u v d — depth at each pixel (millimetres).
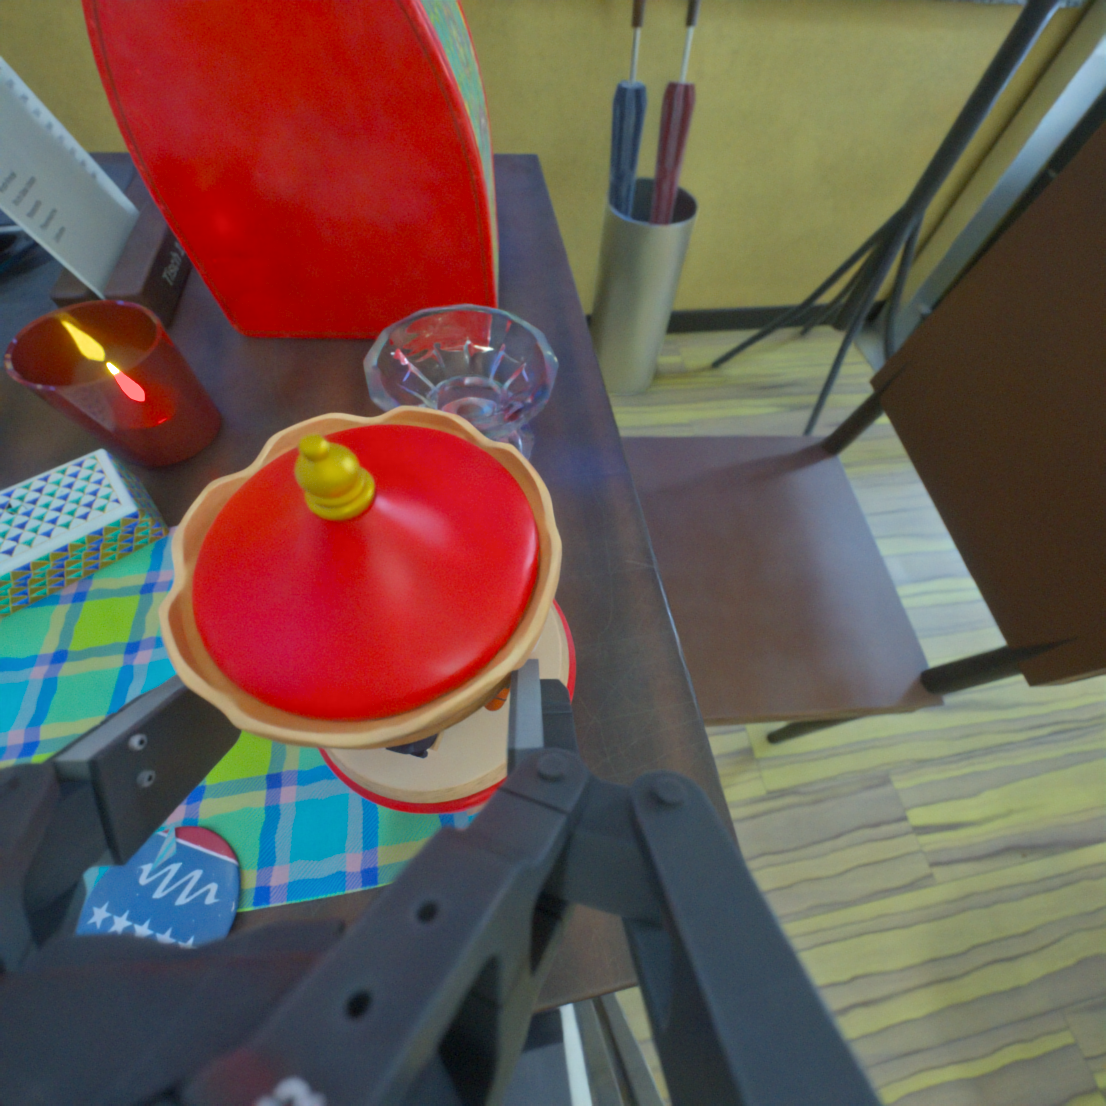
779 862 853
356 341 353
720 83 1018
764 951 52
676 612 575
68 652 231
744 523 646
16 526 230
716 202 1228
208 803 205
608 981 187
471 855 56
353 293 323
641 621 261
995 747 980
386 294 325
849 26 974
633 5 810
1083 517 413
